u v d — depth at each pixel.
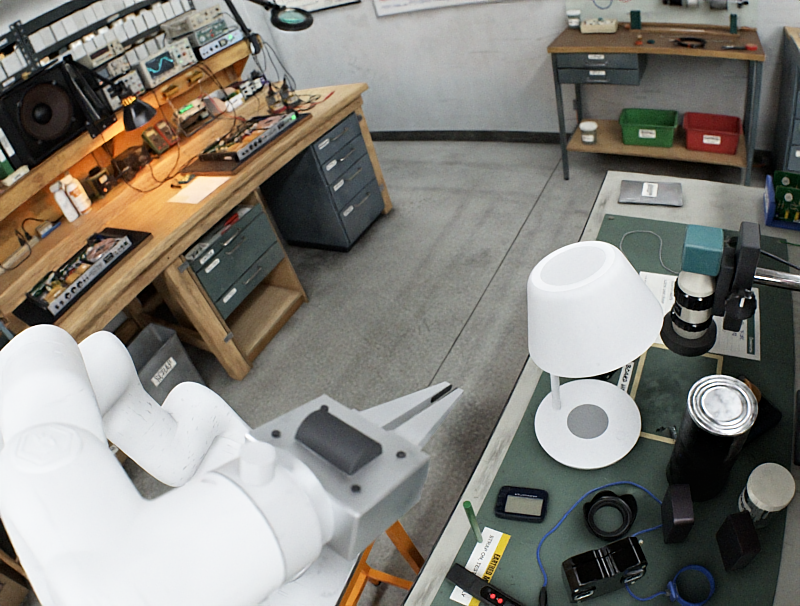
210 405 0.702
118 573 0.173
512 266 2.646
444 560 0.742
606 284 0.580
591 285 0.582
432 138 4.076
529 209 3.004
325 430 0.301
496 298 2.495
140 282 1.877
